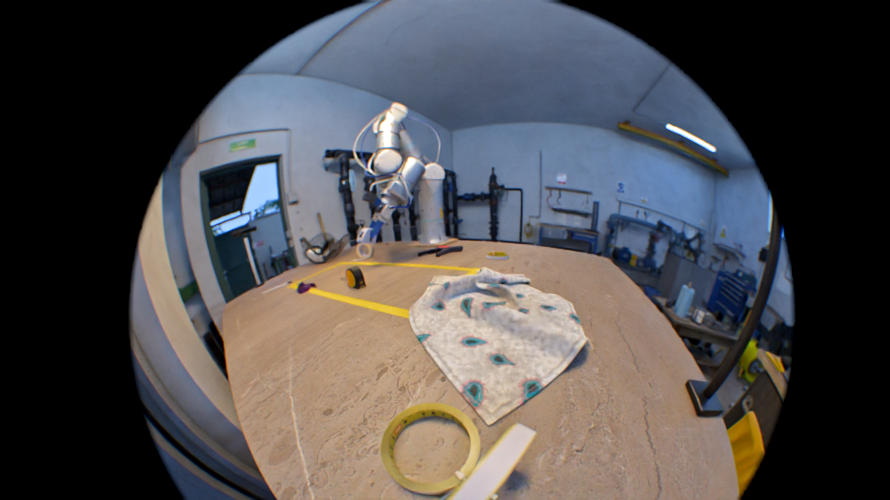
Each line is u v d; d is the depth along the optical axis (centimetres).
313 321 34.4
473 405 18.0
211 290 75.6
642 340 24.4
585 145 248.0
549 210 362.3
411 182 59.0
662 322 28.2
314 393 18.8
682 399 13.2
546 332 23.5
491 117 264.1
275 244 302.2
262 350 25.4
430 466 13.0
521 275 50.3
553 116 221.4
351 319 34.4
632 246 309.9
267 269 298.9
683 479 5.7
